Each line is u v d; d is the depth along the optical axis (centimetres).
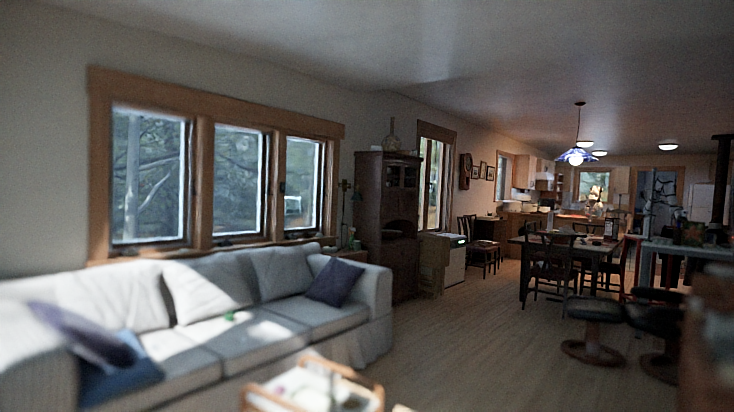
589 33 232.5
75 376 139.3
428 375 262.8
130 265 226.6
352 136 400.8
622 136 707.6
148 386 161.9
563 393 247.1
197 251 271.4
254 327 227.3
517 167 819.1
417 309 405.5
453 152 587.0
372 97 422.7
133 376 154.3
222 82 281.6
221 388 185.8
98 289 198.8
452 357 292.9
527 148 896.2
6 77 190.6
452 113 567.1
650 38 235.8
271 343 211.8
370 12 213.0
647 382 267.1
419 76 337.4
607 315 279.9
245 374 196.6
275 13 213.8
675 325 262.4
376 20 225.0
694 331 136.9
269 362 208.8
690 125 576.0
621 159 1019.2
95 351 153.9
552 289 517.7
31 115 199.0
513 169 820.6
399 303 423.7
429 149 553.3
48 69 203.1
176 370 174.9
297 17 219.8
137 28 235.0
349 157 399.4
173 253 260.2
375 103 427.7
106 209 227.0
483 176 689.6
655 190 391.2
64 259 214.3
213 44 269.1
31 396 128.5
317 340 241.0
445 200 594.9
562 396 243.3
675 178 1141.0
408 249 424.8
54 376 133.5
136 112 243.7
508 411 223.9
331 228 382.4
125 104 238.4
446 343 319.1
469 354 299.6
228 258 266.5
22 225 199.3
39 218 204.5
